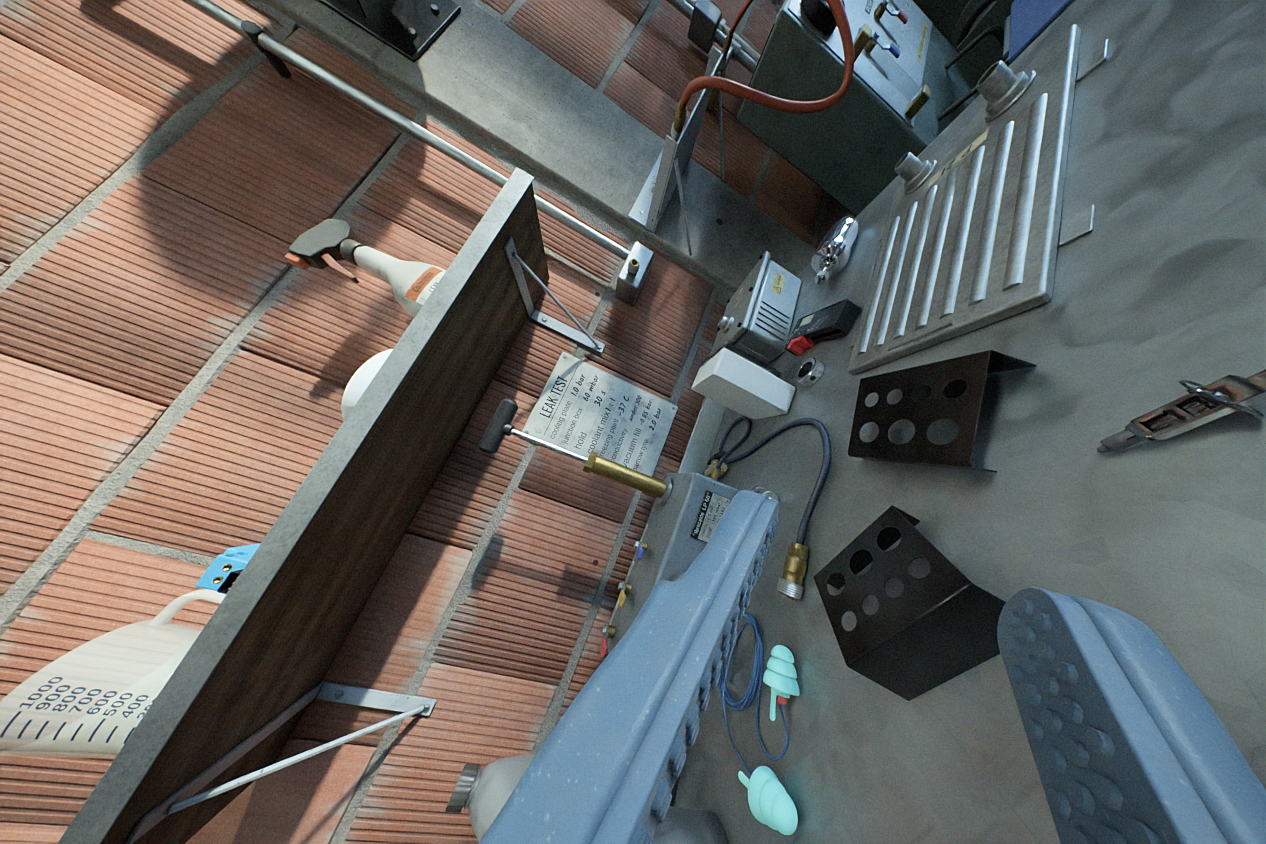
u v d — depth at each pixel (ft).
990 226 0.763
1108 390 0.493
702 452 2.114
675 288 2.360
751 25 3.047
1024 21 1.507
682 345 2.314
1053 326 0.595
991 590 0.526
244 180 1.599
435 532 1.661
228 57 1.640
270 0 1.701
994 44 2.140
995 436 0.611
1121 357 0.494
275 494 1.475
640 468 2.063
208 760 0.993
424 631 1.592
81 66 1.451
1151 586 0.389
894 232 1.127
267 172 1.635
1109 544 0.432
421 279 1.424
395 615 1.561
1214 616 0.346
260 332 1.534
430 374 1.259
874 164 1.998
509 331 1.789
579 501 1.922
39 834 1.146
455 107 1.929
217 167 1.570
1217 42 0.540
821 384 1.238
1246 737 0.308
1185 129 0.533
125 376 1.367
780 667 0.780
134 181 1.457
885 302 1.013
